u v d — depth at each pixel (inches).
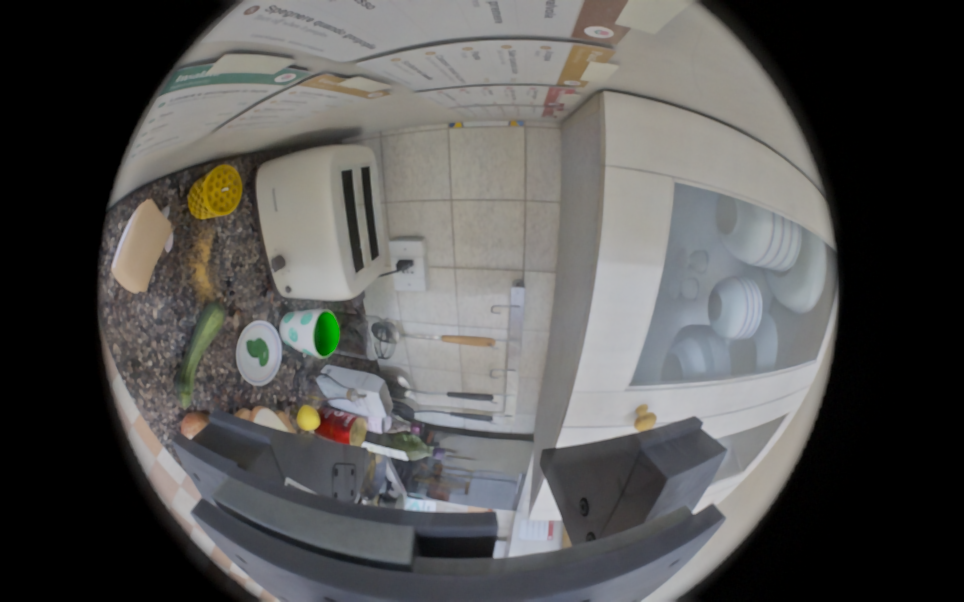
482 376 30.67
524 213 22.58
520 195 21.96
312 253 15.99
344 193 16.79
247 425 2.16
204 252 12.01
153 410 6.95
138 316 6.91
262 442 2.08
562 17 2.96
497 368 29.80
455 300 27.19
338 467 3.65
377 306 29.21
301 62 4.08
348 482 3.92
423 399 34.14
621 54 4.24
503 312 26.79
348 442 21.97
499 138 20.27
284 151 17.64
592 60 4.84
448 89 8.81
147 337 7.54
